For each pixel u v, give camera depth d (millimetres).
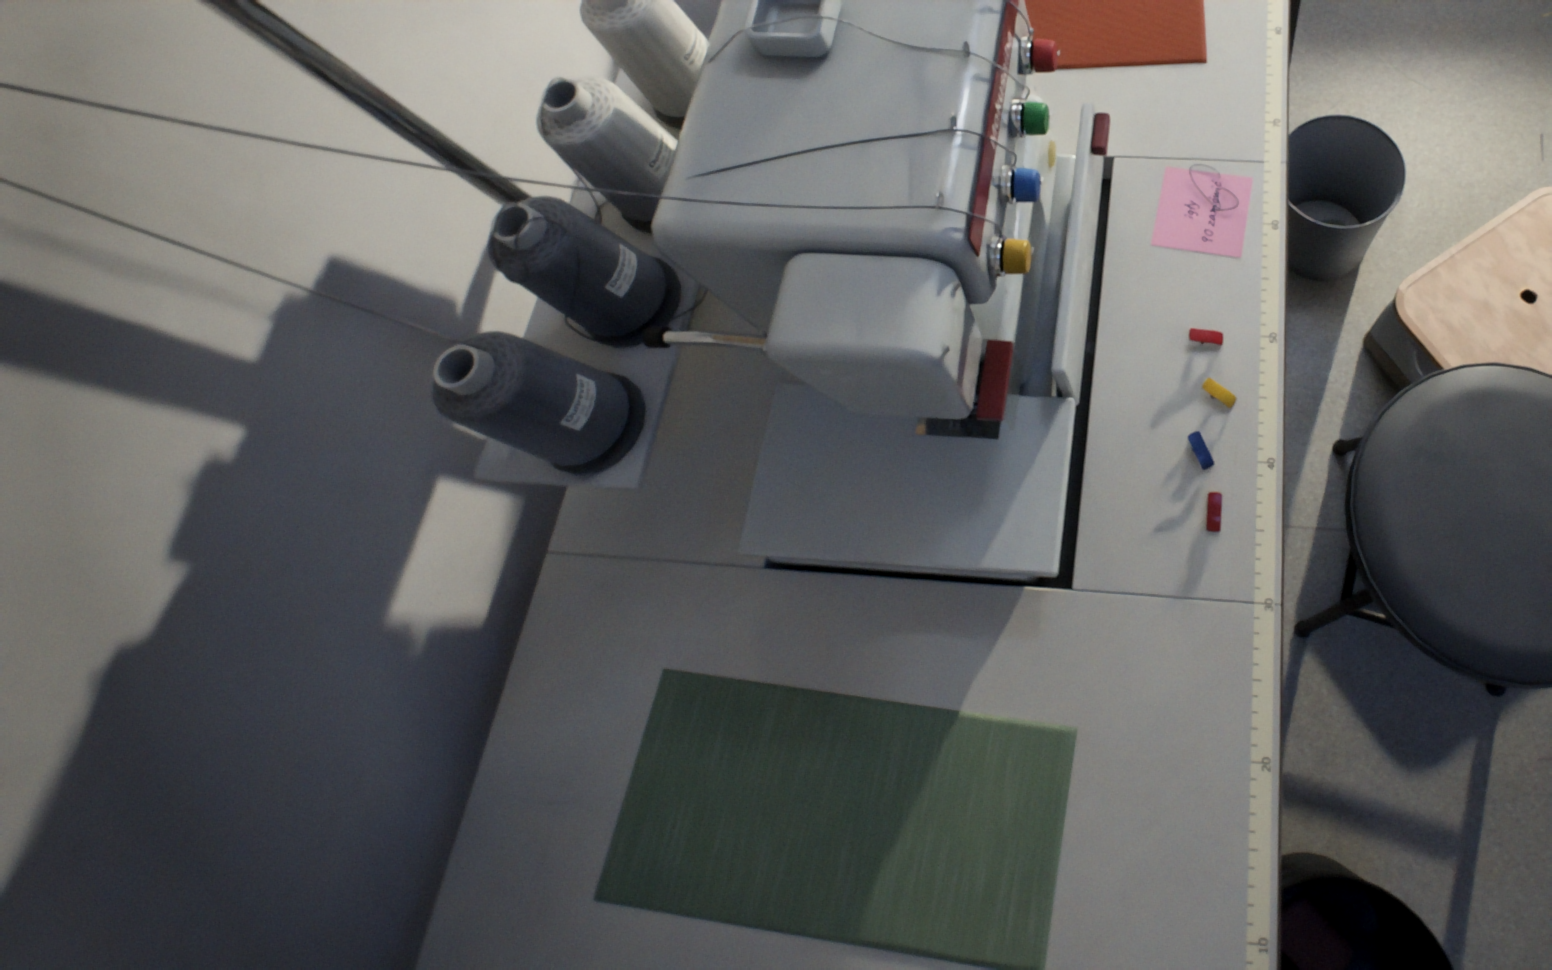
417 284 591
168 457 453
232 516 485
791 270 467
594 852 587
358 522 557
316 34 517
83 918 427
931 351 451
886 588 642
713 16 920
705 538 663
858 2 525
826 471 621
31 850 407
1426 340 1280
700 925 568
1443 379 998
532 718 620
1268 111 782
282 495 510
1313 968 1159
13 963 402
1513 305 1295
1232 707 601
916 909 565
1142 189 758
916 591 640
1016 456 619
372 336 561
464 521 638
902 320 450
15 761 400
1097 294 768
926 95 497
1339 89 1690
